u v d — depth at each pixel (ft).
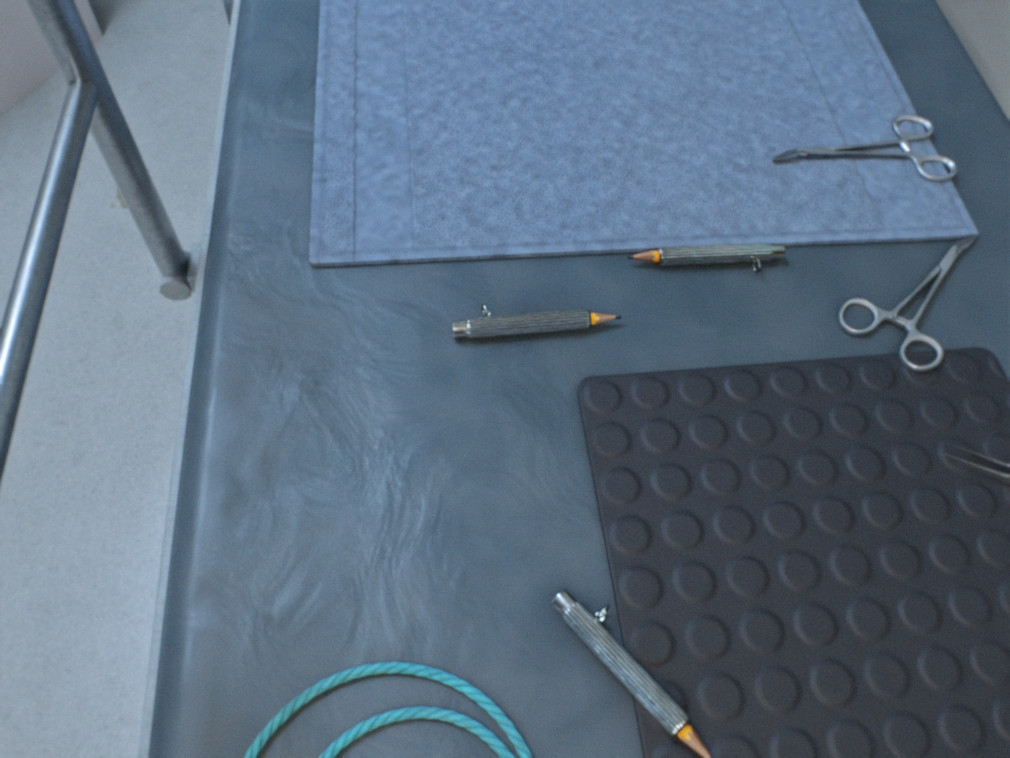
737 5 2.297
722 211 1.875
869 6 2.348
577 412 1.596
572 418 1.589
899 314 1.758
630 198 1.884
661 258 1.768
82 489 4.034
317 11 2.222
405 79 2.068
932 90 2.161
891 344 1.715
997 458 1.567
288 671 1.320
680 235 1.831
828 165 1.971
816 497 1.508
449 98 2.037
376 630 1.361
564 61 2.132
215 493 1.476
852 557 1.449
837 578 1.428
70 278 4.710
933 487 1.529
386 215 1.825
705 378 1.635
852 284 1.796
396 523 1.461
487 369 1.639
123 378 4.376
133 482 4.066
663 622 1.375
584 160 1.942
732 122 2.036
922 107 2.122
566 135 1.985
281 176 1.892
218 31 5.937
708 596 1.402
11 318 1.339
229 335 1.656
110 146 1.801
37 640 3.645
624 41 2.187
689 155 1.967
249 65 2.096
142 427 4.228
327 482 1.497
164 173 5.173
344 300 1.714
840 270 1.815
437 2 2.243
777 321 1.733
